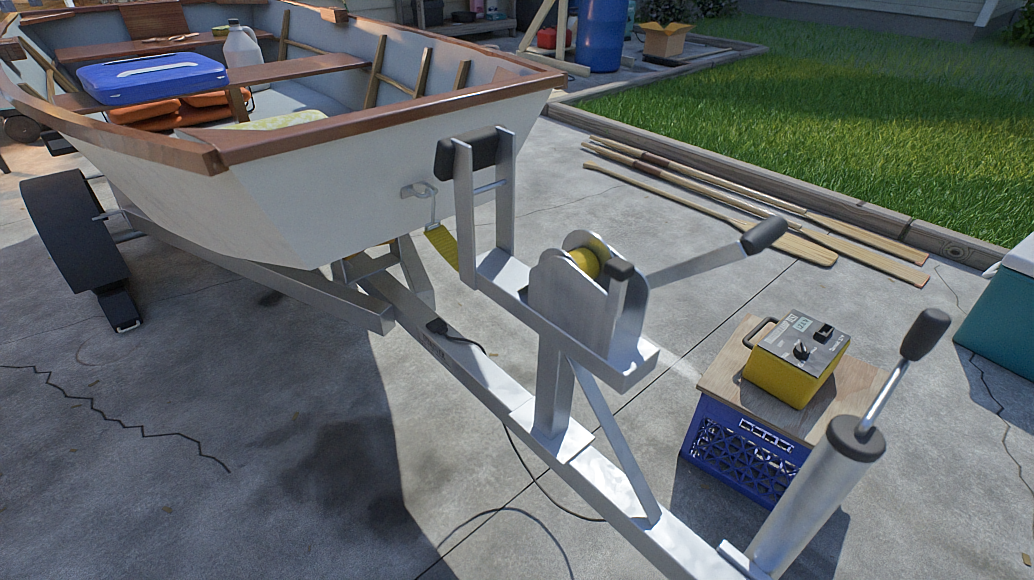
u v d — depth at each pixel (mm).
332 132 714
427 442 1366
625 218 2434
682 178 2718
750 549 736
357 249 972
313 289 1281
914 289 1983
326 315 1803
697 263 602
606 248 664
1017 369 1589
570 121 3564
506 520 1189
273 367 1588
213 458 1313
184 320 1769
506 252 877
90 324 1744
